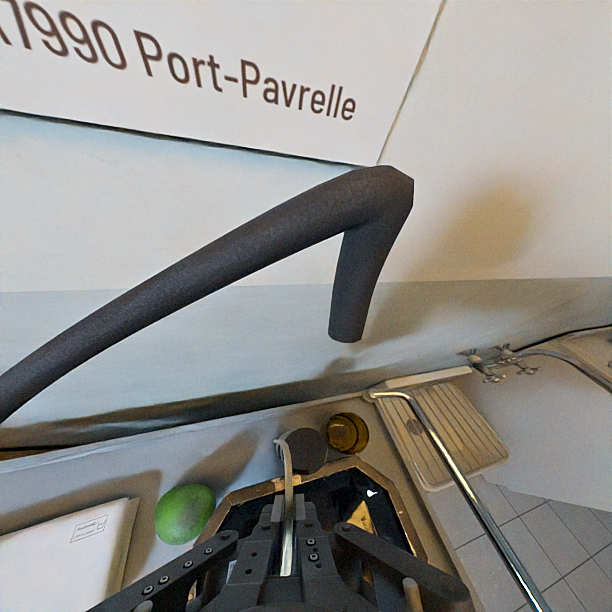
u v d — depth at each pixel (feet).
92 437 2.068
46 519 0.915
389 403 3.553
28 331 0.524
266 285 0.557
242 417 1.293
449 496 3.122
